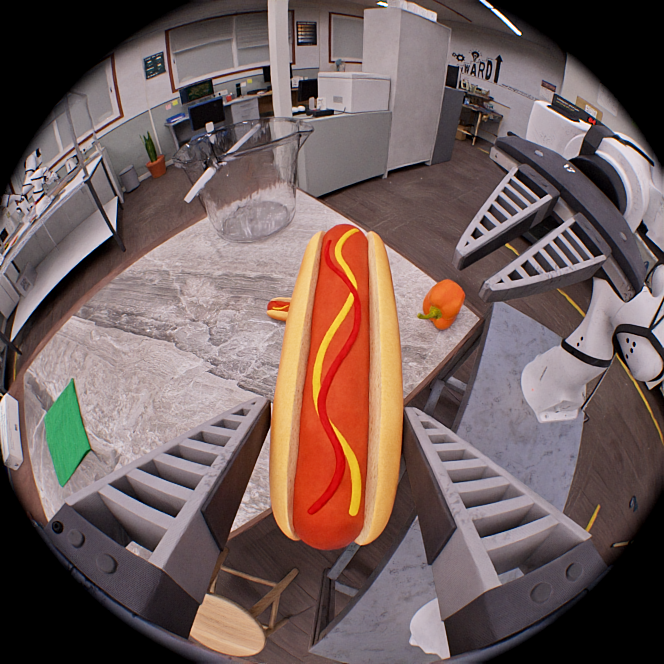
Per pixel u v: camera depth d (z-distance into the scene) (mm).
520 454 439
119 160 2217
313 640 249
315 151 1602
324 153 1662
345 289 108
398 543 372
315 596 678
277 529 853
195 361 448
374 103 1540
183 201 2158
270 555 783
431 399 1024
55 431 320
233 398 414
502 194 105
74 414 353
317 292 113
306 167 1665
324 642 226
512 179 106
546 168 99
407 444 81
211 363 447
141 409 390
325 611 387
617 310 249
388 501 70
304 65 2851
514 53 1733
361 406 88
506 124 3226
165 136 2511
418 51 1204
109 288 555
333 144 1642
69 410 357
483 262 1671
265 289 537
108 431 356
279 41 815
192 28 1155
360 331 101
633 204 77
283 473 74
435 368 448
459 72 1597
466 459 65
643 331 183
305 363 99
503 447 452
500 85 2620
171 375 430
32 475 226
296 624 576
